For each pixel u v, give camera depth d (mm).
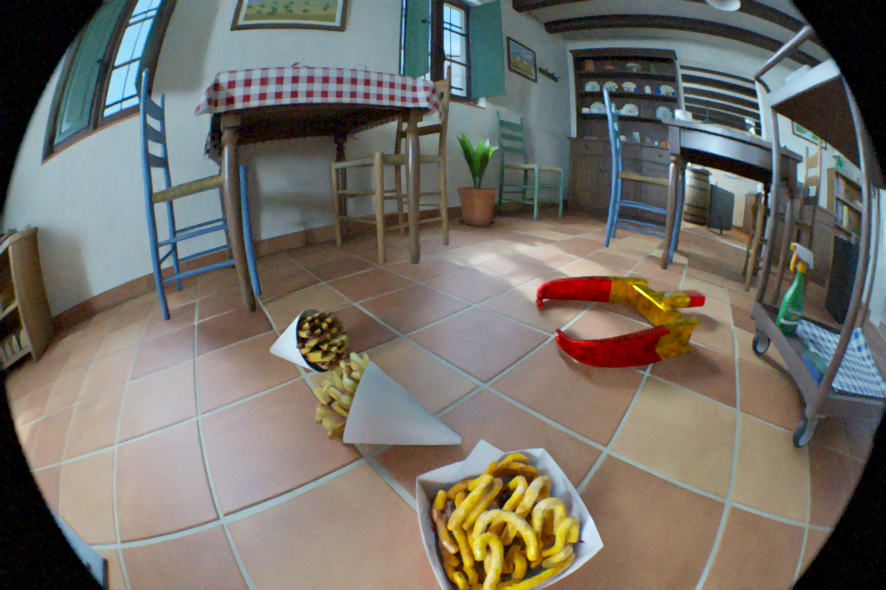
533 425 452
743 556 108
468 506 243
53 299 445
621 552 217
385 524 290
